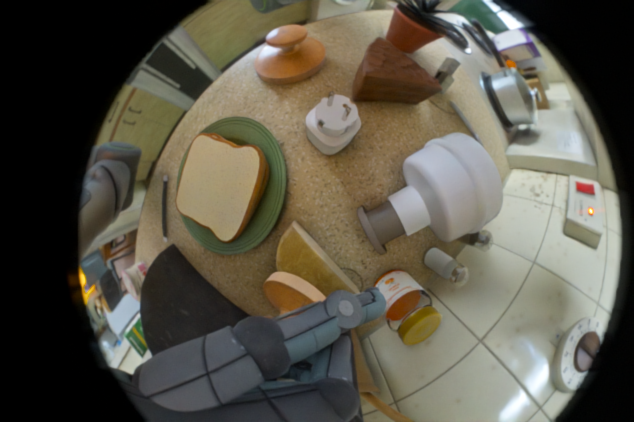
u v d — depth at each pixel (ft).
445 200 0.365
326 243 0.679
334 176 0.599
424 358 0.575
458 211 0.366
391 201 0.507
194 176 0.348
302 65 0.353
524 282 0.417
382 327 0.903
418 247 0.796
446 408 0.299
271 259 0.646
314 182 0.590
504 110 0.565
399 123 0.574
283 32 0.175
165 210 0.412
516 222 0.616
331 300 0.223
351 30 0.322
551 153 0.332
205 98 0.312
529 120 0.412
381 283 0.736
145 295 0.199
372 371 0.690
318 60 0.361
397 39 0.325
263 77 0.349
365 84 0.369
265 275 0.661
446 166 0.355
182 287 0.416
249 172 0.412
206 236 0.495
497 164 0.772
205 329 0.403
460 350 0.479
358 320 0.222
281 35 0.183
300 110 0.479
